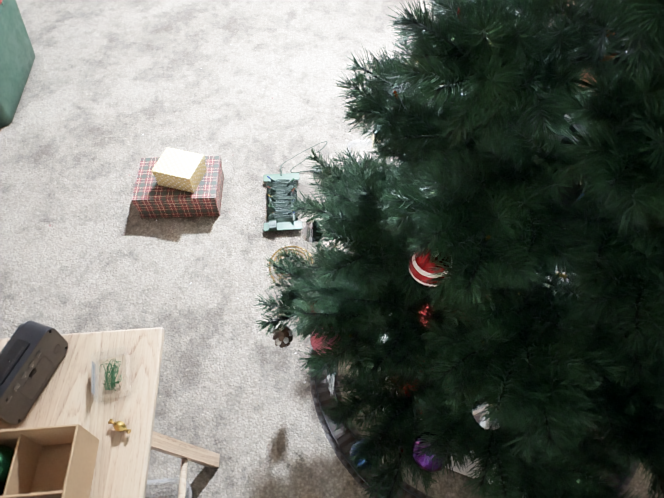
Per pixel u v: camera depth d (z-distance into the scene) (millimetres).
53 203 1827
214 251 1715
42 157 1955
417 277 687
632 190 498
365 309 968
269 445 1359
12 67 2079
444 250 614
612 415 875
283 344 1185
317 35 2441
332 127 2073
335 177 1129
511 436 843
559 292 788
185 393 1436
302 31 2459
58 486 688
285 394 1438
